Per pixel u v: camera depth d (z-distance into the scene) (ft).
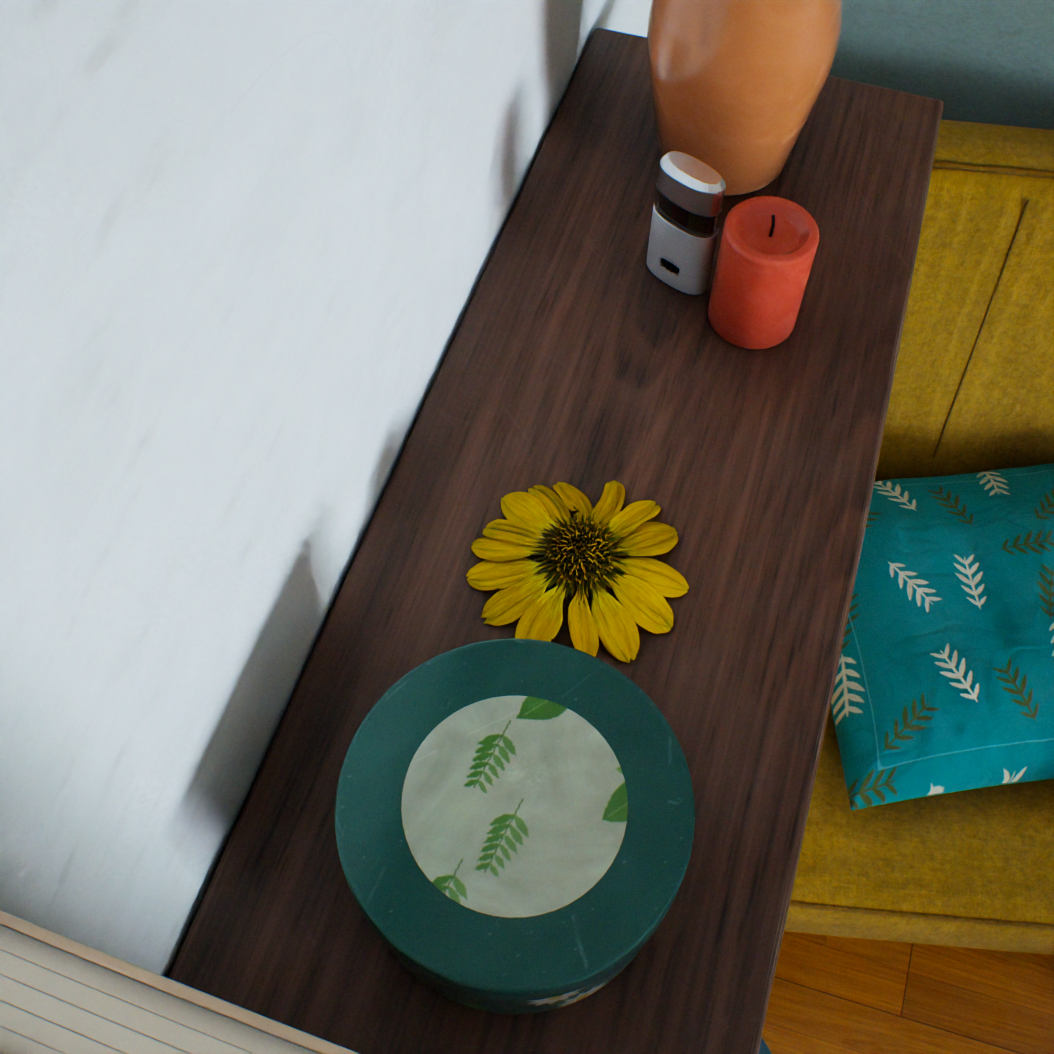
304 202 1.220
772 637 1.631
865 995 5.400
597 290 1.962
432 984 1.347
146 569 1.094
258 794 1.517
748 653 1.618
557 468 1.777
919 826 4.384
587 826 1.293
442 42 1.500
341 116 1.252
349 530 1.672
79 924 1.146
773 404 1.839
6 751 0.935
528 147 2.093
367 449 1.653
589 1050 1.356
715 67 1.806
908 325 4.636
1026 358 4.687
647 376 1.868
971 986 5.414
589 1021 1.372
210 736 1.360
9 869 0.986
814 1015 5.357
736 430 1.813
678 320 1.928
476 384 1.860
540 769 1.327
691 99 1.878
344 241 1.359
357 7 1.214
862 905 4.265
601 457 1.787
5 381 0.810
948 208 4.241
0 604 0.875
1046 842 4.347
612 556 1.630
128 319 0.946
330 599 1.670
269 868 1.467
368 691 1.591
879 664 4.337
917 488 4.760
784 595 1.665
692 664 1.610
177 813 1.322
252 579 1.361
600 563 1.619
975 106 4.731
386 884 1.261
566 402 1.841
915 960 5.479
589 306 1.944
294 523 1.447
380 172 1.412
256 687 1.468
